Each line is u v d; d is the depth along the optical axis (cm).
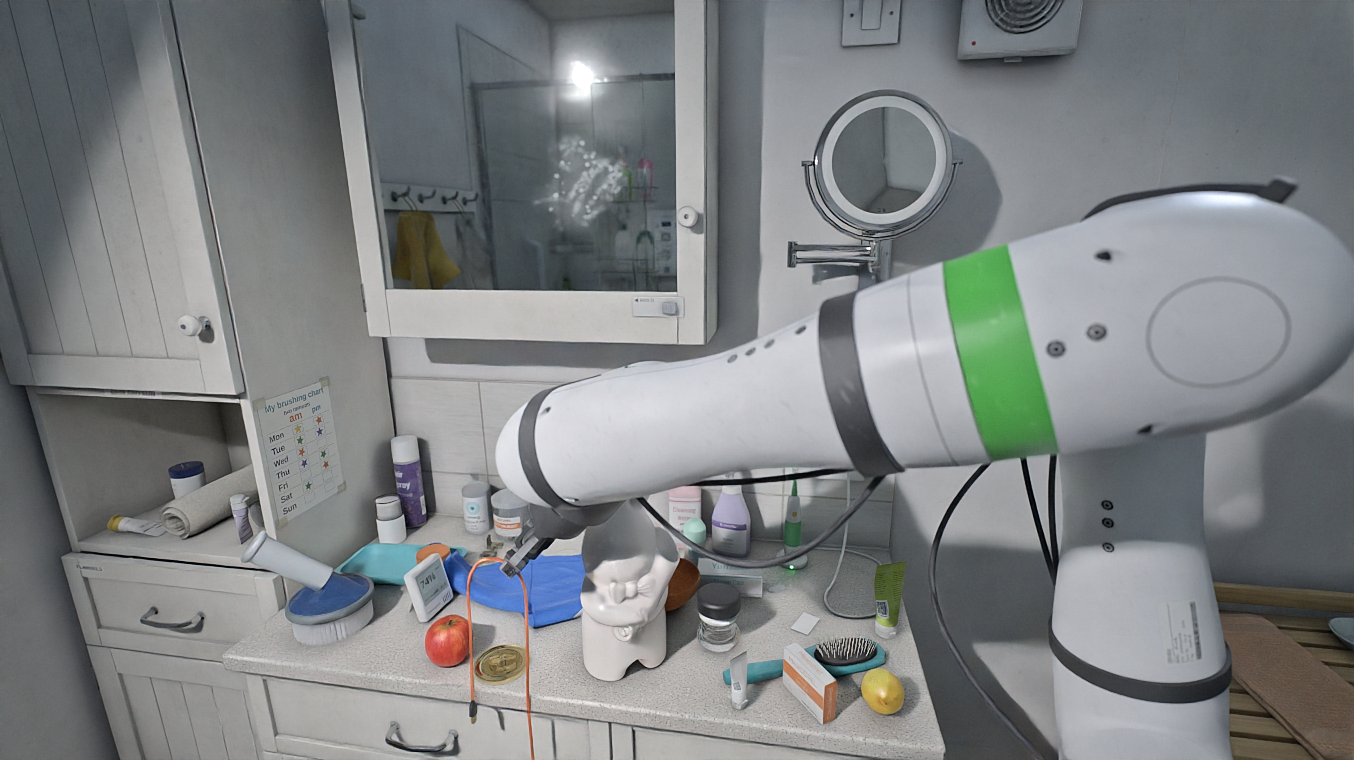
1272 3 87.3
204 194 85.6
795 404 37.3
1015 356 30.4
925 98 97.8
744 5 99.0
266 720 95.4
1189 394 28.0
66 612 109.5
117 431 113.5
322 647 91.3
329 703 93.1
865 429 34.9
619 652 82.5
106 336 93.8
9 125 87.6
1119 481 46.7
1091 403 29.7
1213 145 92.7
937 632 120.4
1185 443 44.9
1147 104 92.8
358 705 92.2
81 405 107.5
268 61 94.9
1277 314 25.6
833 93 99.9
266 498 97.9
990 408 31.6
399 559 114.5
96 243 89.9
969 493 112.4
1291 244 26.0
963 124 97.8
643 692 82.0
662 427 42.9
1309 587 106.1
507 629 95.0
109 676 112.0
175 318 90.8
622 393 45.3
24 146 88.0
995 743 124.2
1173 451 44.9
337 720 93.7
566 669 86.3
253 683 93.9
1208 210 28.2
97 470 110.4
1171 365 27.6
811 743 75.7
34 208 90.3
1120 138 94.5
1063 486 51.9
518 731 87.9
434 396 126.0
